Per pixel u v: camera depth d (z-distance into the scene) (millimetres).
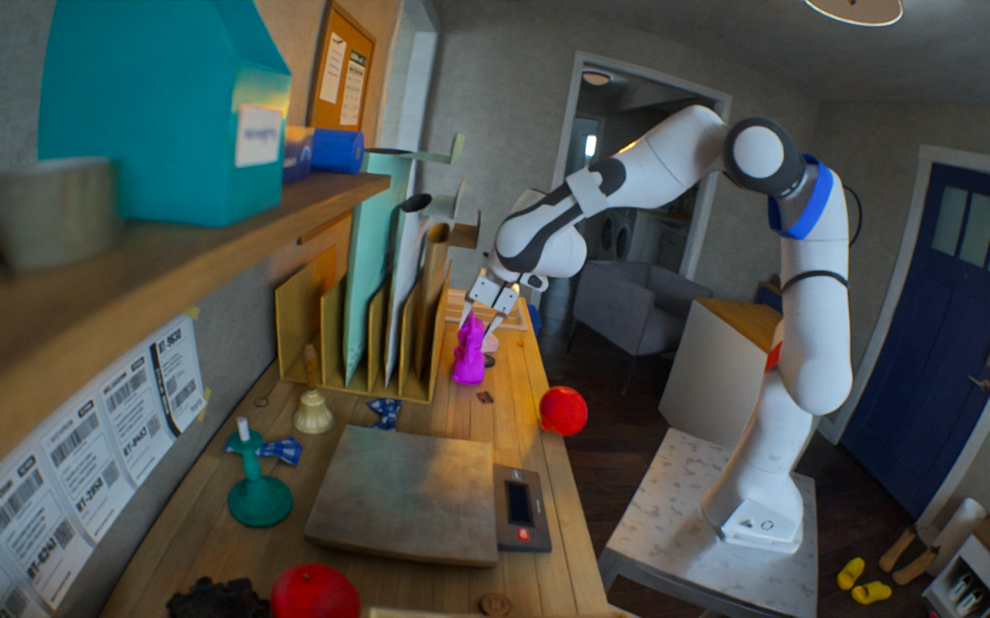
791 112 2893
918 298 1915
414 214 779
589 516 1726
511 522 556
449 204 920
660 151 607
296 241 966
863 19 1032
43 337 81
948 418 1544
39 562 170
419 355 893
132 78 189
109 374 346
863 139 2407
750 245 3235
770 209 583
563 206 660
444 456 652
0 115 143
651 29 2550
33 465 201
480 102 2731
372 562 468
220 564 382
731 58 2662
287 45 679
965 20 813
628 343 2746
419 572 471
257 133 252
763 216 3163
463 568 492
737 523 630
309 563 363
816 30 1652
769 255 3280
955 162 1588
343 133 565
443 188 2899
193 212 227
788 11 1583
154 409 439
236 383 709
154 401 440
